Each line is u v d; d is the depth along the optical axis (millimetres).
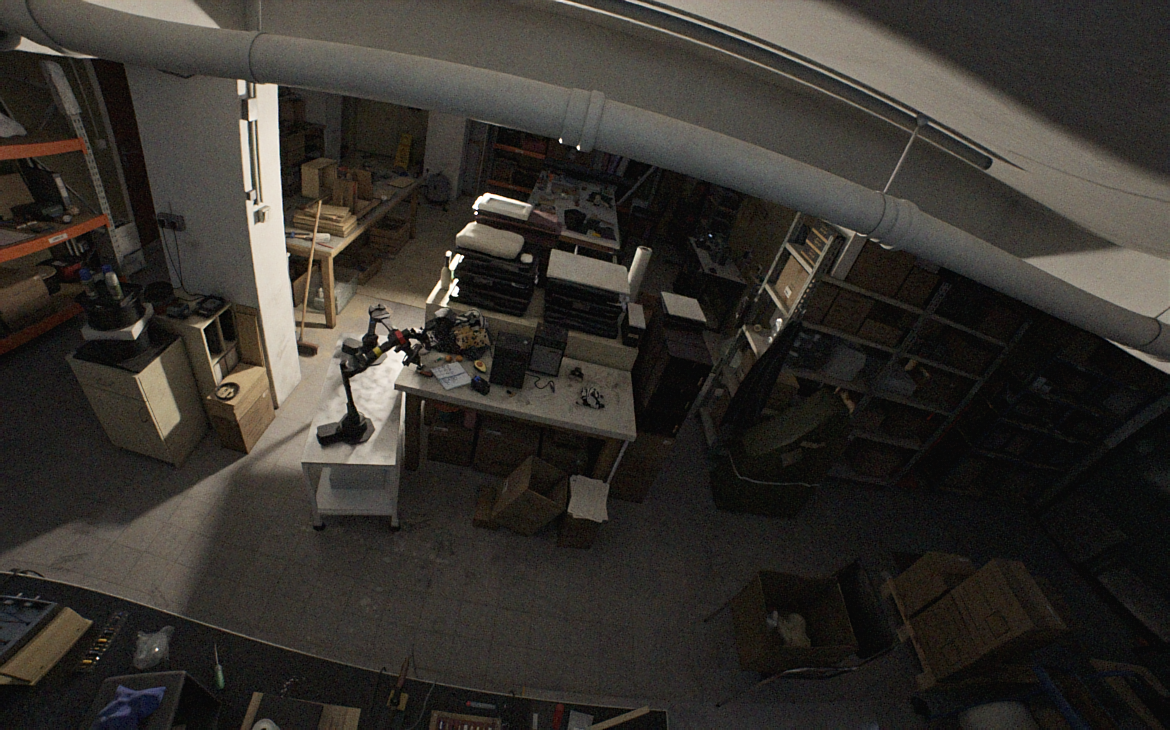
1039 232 1902
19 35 806
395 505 2446
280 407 3079
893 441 3653
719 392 4687
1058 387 3744
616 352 3064
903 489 4156
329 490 2461
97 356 1973
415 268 5131
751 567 3035
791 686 2385
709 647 2501
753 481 3165
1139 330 1117
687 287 6522
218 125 1936
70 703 995
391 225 5513
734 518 3366
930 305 2864
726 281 5278
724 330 5748
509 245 2820
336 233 3624
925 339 3234
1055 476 4156
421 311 4483
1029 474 4510
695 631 2567
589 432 2636
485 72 880
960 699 2454
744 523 3348
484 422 3039
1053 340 3293
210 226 2255
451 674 2070
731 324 5575
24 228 2633
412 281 4891
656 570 2853
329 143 6564
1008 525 4095
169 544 2098
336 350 2786
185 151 2004
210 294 2421
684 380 2679
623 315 3406
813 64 857
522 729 1301
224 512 2355
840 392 3819
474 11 1727
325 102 6099
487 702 1342
